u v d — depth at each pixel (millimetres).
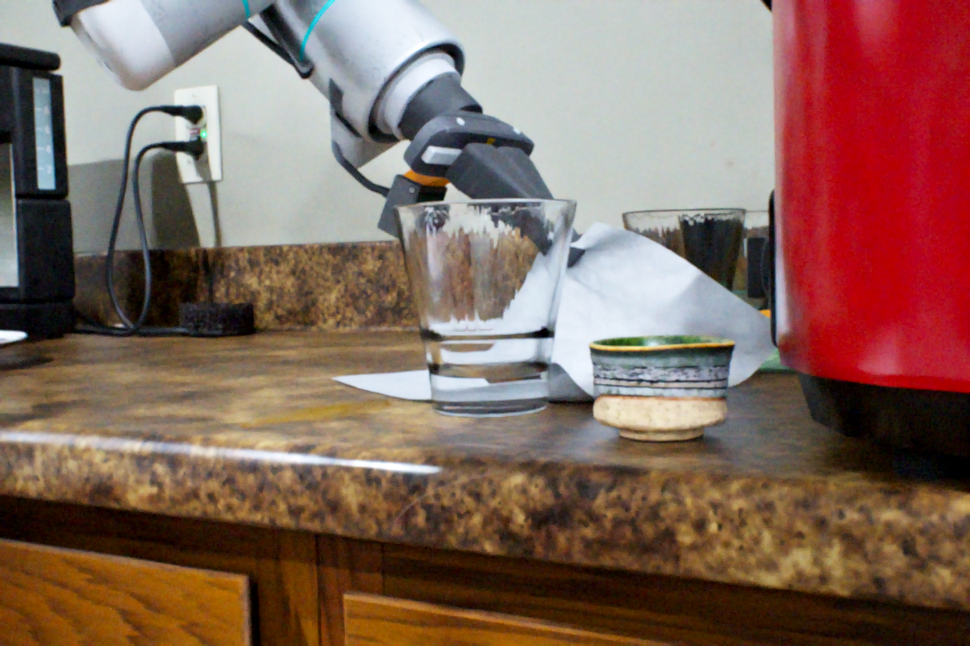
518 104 1145
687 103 1059
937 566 363
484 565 488
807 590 385
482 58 1162
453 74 786
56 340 1237
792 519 385
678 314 707
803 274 393
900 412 362
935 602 364
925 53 339
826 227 377
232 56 1325
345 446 490
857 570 376
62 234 1253
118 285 1409
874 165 355
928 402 352
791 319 409
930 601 365
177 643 553
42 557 597
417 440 504
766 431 503
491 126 776
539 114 1135
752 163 1032
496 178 737
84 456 555
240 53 1319
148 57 693
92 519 606
